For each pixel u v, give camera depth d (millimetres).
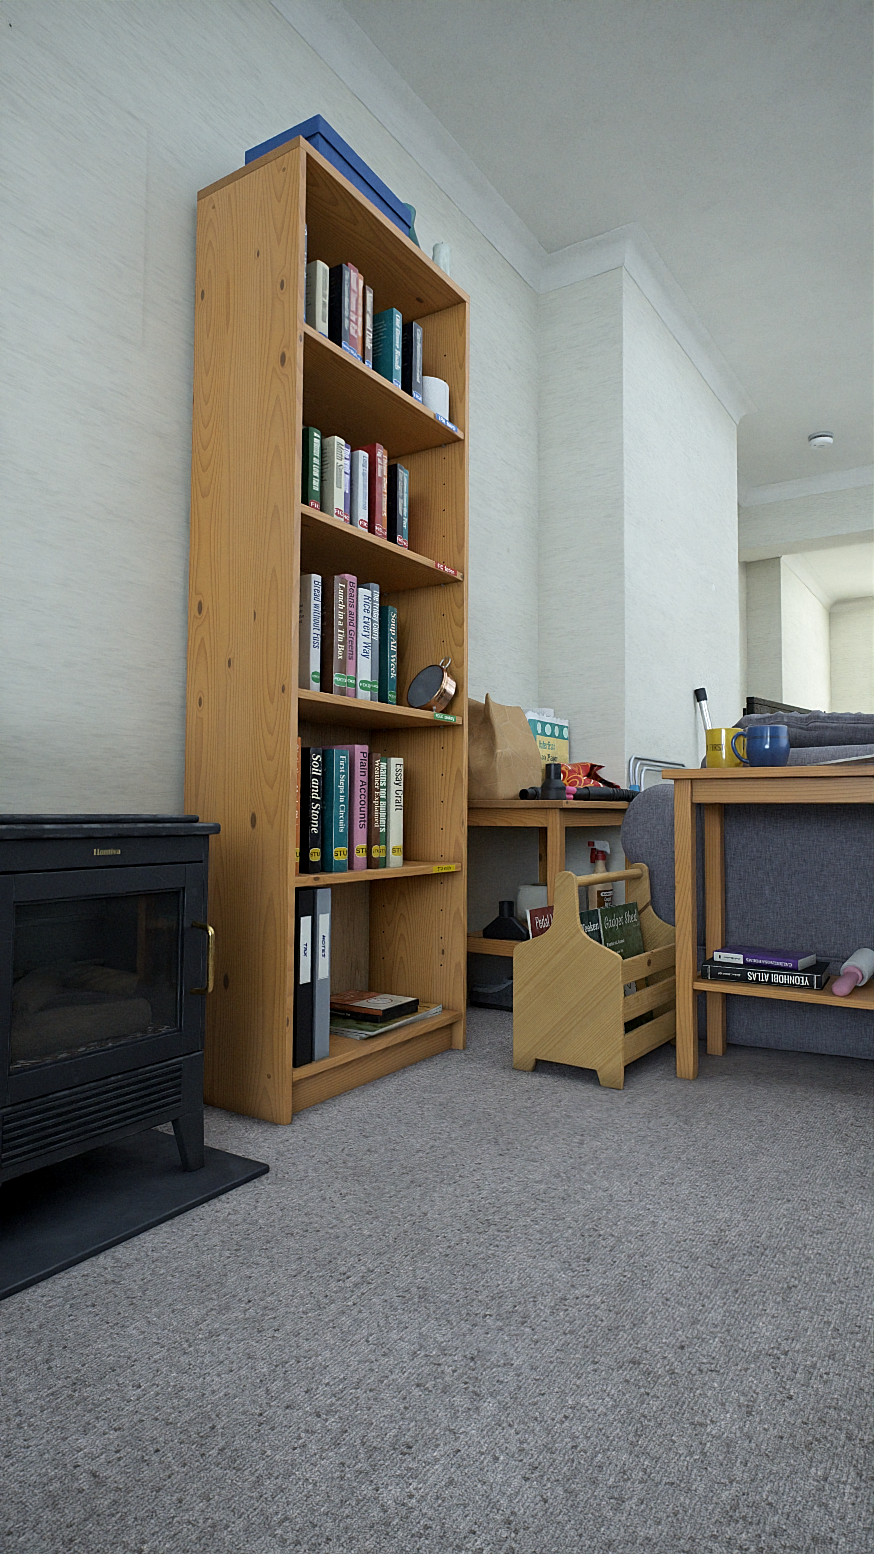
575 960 1794
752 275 3121
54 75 1528
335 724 2065
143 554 1662
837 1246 1108
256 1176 1301
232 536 1662
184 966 1286
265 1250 1089
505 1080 1784
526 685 2964
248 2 1932
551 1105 1633
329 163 1684
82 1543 653
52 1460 736
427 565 1943
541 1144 1442
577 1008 1787
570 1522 675
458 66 2252
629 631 2907
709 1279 1027
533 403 3059
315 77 2117
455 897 2038
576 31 2149
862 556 6150
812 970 1762
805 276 3125
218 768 1652
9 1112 1063
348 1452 747
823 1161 1378
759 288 3198
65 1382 836
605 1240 1120
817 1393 827
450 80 2296
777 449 4613
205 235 1745
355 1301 977
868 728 2014
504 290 2900
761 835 2035
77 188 1561
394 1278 1026
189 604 1718
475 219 2733
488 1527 670
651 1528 670
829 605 7419
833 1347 898
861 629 7372
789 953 1837
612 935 1957
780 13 2098
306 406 1918
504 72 2270
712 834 2009
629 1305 972
